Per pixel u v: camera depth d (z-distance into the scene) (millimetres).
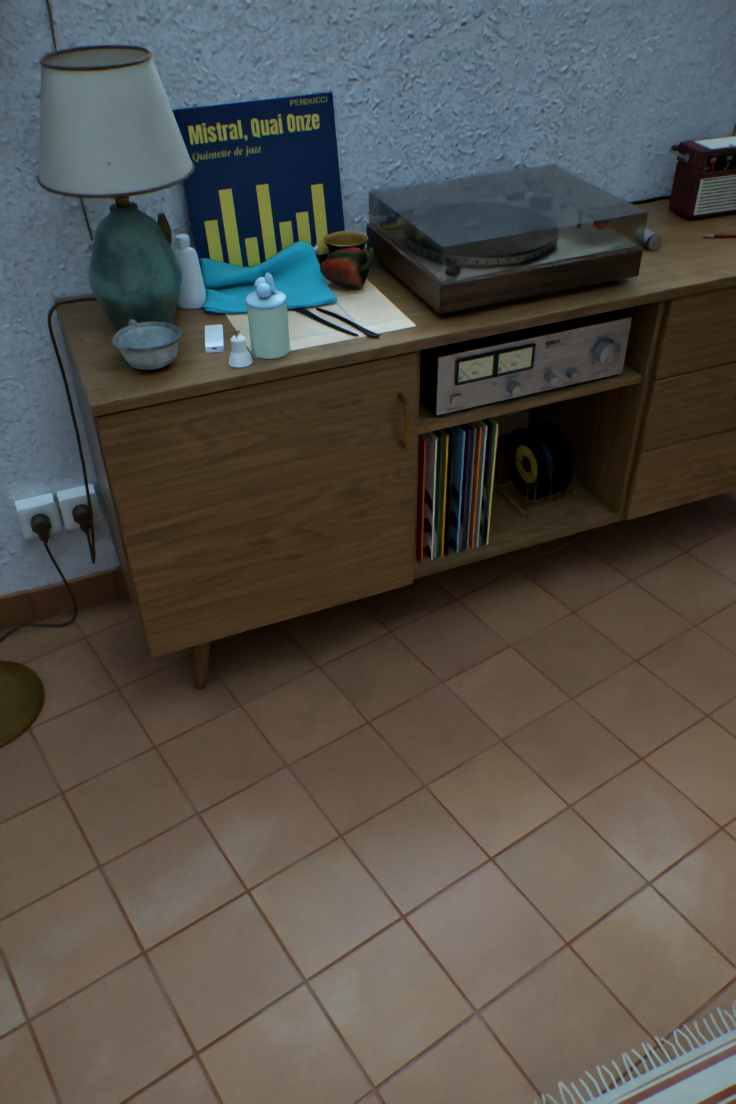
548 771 1838
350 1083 1391
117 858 1702
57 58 1446
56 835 1741
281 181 1799
